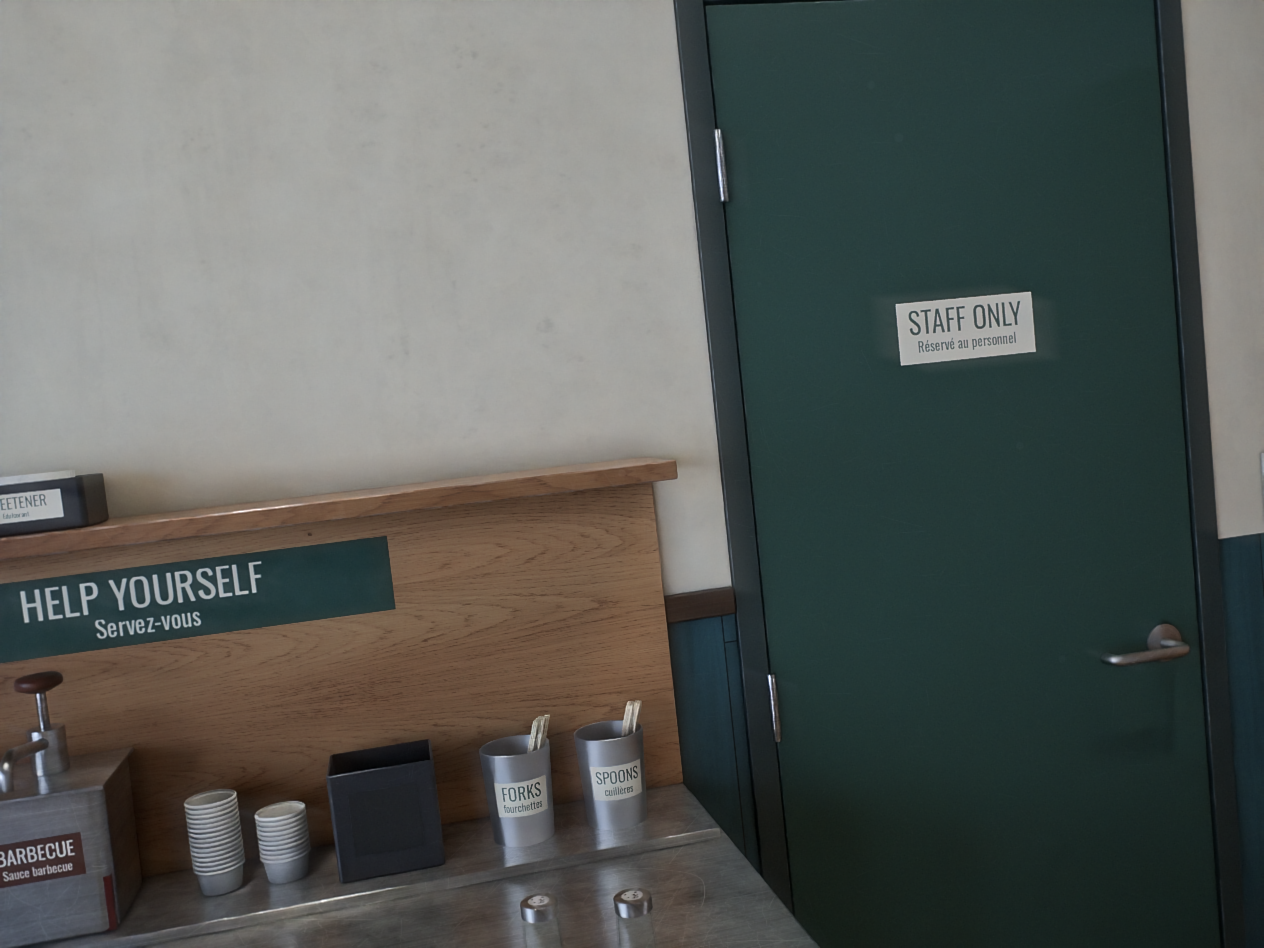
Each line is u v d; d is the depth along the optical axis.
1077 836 1.802
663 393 1.633
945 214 1.706
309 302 1.527
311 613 1.531
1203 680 1.838
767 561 1.675
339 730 1.546
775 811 1.691
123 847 1.402
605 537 1.609
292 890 1.410
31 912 1.322
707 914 1.260
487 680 1.584
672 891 1.328
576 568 1.603
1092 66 1.743
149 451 1.495
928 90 1.691
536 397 1.595
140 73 1.471
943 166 1.701
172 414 1.498
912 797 1.741
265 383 1.520
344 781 1.407
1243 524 1.839
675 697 1.658
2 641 1.454
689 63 1.610
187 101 1.484
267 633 1.521
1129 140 1.762
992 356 1.733
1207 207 1.798
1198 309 1.796
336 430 1.542
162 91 1.477
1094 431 1.774
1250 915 1.878
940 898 1.759
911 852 1.745
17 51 1.440
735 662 1.674
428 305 1.559
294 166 1.515
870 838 1.730
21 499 1.330
